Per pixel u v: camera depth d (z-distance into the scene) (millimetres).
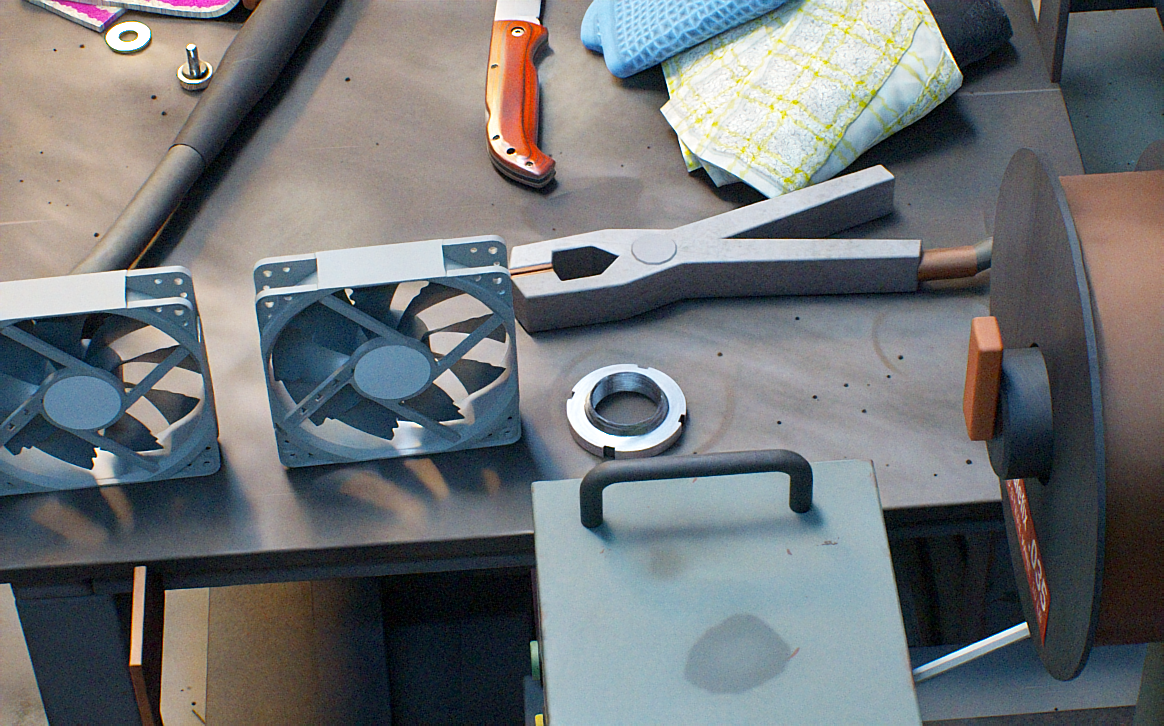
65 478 1355
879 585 1170
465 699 1938
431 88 1557
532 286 1406
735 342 1412
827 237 1463
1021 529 1094
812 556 1182
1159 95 2841
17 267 1465
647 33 1534
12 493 1352
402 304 1438
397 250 1293
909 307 1425
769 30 1506
